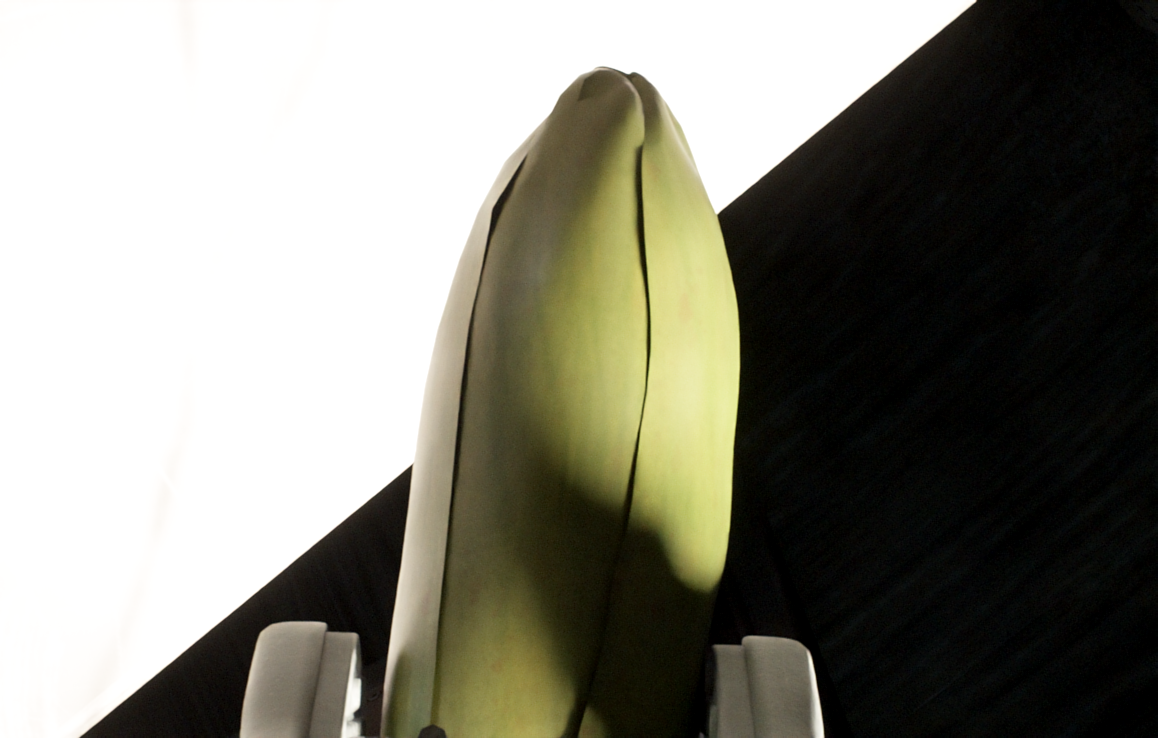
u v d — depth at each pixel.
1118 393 1.390
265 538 0.453
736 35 0.434
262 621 1.241
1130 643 1.423
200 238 0.441
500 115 0.436
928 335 1.381
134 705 1.251
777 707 0.268
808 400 1.388
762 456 1.395
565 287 0.273
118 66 0.434
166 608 0.456
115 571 0.454
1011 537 1.408
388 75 0.435
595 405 0.271
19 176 0.438
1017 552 1.410
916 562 1.410
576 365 0.271
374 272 0.442
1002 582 1.414
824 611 1.416
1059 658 1.424
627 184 0.278
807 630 1.287
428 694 0.271
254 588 0.459
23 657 0.458
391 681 0.279
